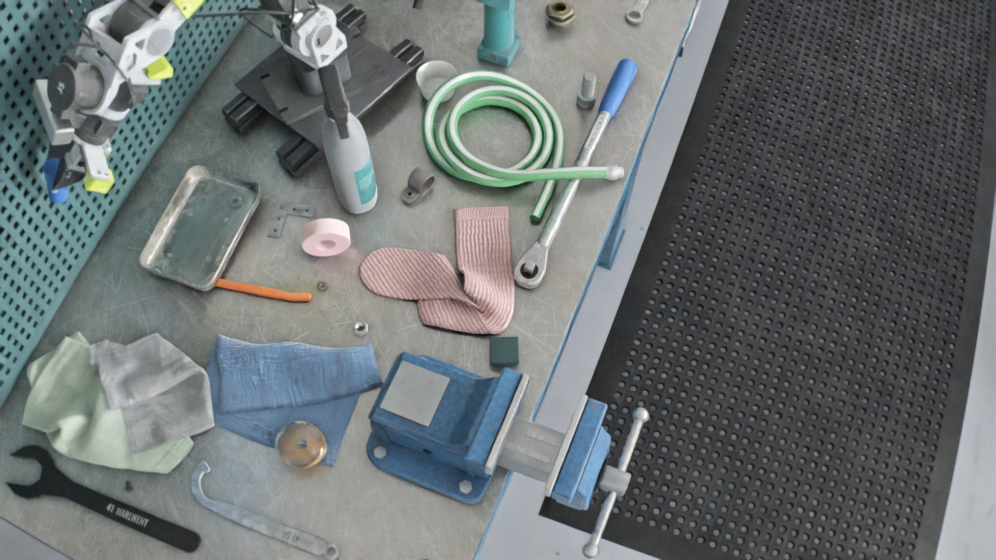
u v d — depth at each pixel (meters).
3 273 1.117
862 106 2.577
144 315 1.270
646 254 2.337
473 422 1.057
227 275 1.301
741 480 2.064
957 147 2.508
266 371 1.224
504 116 1.431
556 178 1.336
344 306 1.280
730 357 2.205
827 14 2.734
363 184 1.277
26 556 1.956
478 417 1.058
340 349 1.219
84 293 1.285
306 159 1.372
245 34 1.510
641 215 2.394
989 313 2.272
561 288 1.296
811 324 2.245
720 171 2.457
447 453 1.108
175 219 1.328
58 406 1.188
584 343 2.229
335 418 1.204
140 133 1.332
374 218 1.345
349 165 1.231
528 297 1.289
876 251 2.343
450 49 1.493
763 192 2.422
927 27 2.726
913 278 2.308
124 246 1.321
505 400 1.066
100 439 1.157
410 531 1.139
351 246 1.324
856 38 2.693
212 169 1.341
